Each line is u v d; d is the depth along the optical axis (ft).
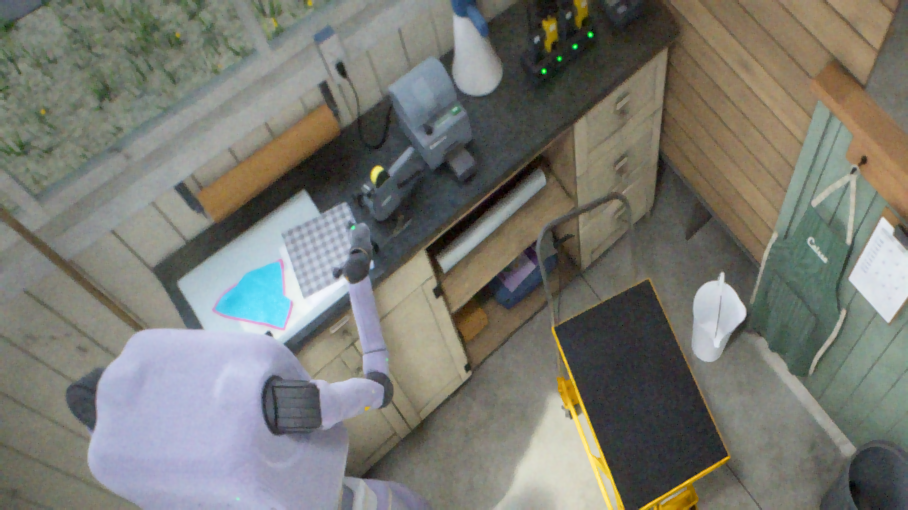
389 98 6.601
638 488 6.375
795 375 8.969
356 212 6.165
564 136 7.232
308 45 5.892
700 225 9.823
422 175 6.330
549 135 6.558
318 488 4.988
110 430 4.042
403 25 6.314
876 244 6.135
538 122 6.596
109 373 4.167
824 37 5.708
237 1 5.223
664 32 7.054
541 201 7.966
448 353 7.904
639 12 7.069
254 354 4.308
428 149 6.107
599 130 7.348
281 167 5.921
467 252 7.592
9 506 6.372
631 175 8.504
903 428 7.598
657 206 9.991
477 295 8.957
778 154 7.003
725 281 9.636
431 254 7.662
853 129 5.535
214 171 5.813
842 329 7.555
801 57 6.038
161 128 5.392
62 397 6.075
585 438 8.246
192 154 5.553
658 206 9.992
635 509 6.309
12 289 5.159
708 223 9.939
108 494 7.201
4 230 5.012
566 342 6.831
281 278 5.901
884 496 8.237
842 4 5.386
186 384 4.182
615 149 7.815
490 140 6.498
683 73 7.613
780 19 6.004
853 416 8.326
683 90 7.787
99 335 5.966
